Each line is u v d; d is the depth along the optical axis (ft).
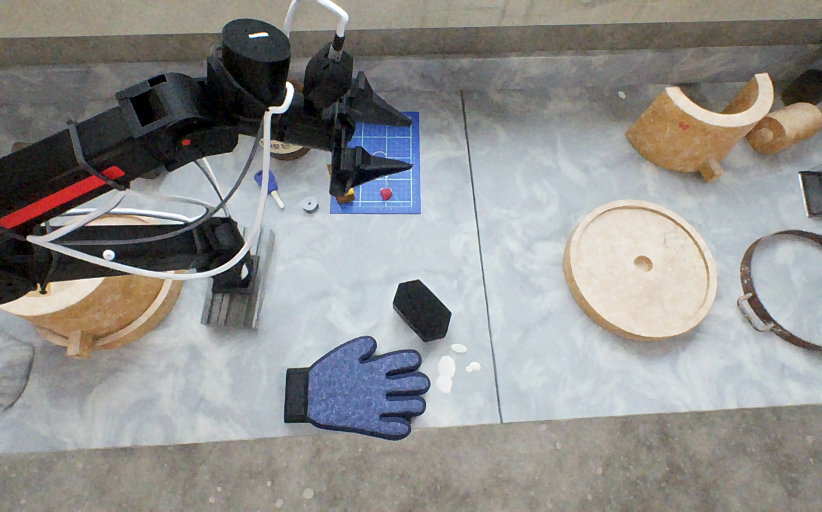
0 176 1.271
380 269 2.646
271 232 2.635
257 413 2.338
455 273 2.648
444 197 2.834
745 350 2.520
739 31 2.869
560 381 2.434
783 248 2.759
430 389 2.403
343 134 1.599
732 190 2.902
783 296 2.644
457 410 2.367
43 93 2.942
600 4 2.616
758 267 2.708
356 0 2.499
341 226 2.743
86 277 1.707
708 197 2.879
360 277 2.625
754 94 2.696
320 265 2.647
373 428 2.249
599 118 3.089
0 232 1.326
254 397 2.367
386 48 2.834
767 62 3.057
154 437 2.285
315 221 2.751
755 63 3.060
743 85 3.227
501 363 2.462
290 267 2.638
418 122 3.031
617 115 3.102
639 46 2.940
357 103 1.724
